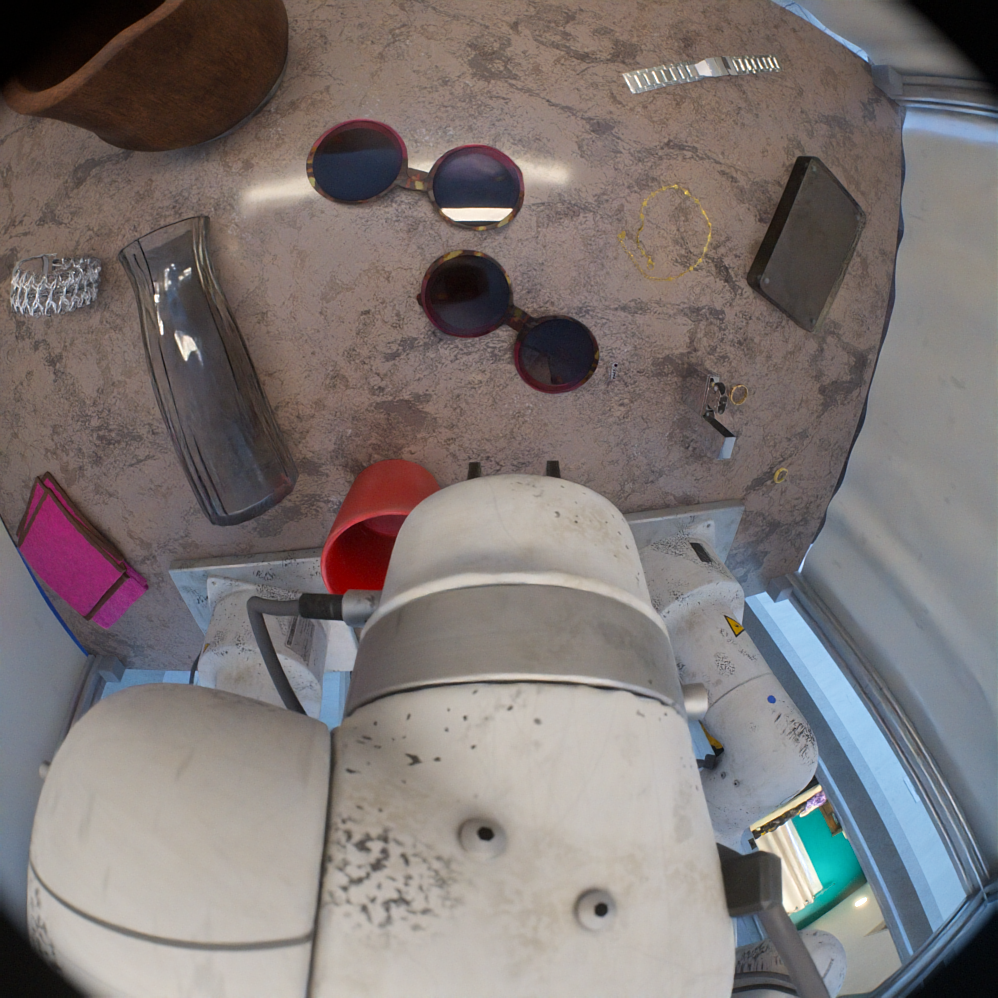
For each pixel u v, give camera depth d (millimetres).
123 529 344
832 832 3674
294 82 188
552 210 279
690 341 355
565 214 282
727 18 180
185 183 209
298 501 371
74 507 310
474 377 342
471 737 61
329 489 371
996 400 243
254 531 378
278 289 273
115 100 80
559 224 285
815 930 138
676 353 359
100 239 206
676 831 53
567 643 73
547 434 382
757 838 3718
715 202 286
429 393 342
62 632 387
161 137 134
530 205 274
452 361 331
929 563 356
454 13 177
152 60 73
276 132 208
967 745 251
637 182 272
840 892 2947
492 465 389
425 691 69
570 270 307
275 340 293
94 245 207
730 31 188
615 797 54
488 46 198
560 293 316
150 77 82
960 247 235
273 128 205
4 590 285
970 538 294
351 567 344
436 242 279
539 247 293
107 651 427
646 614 90
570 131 245
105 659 425
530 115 235
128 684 1085
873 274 335
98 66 53
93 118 84
